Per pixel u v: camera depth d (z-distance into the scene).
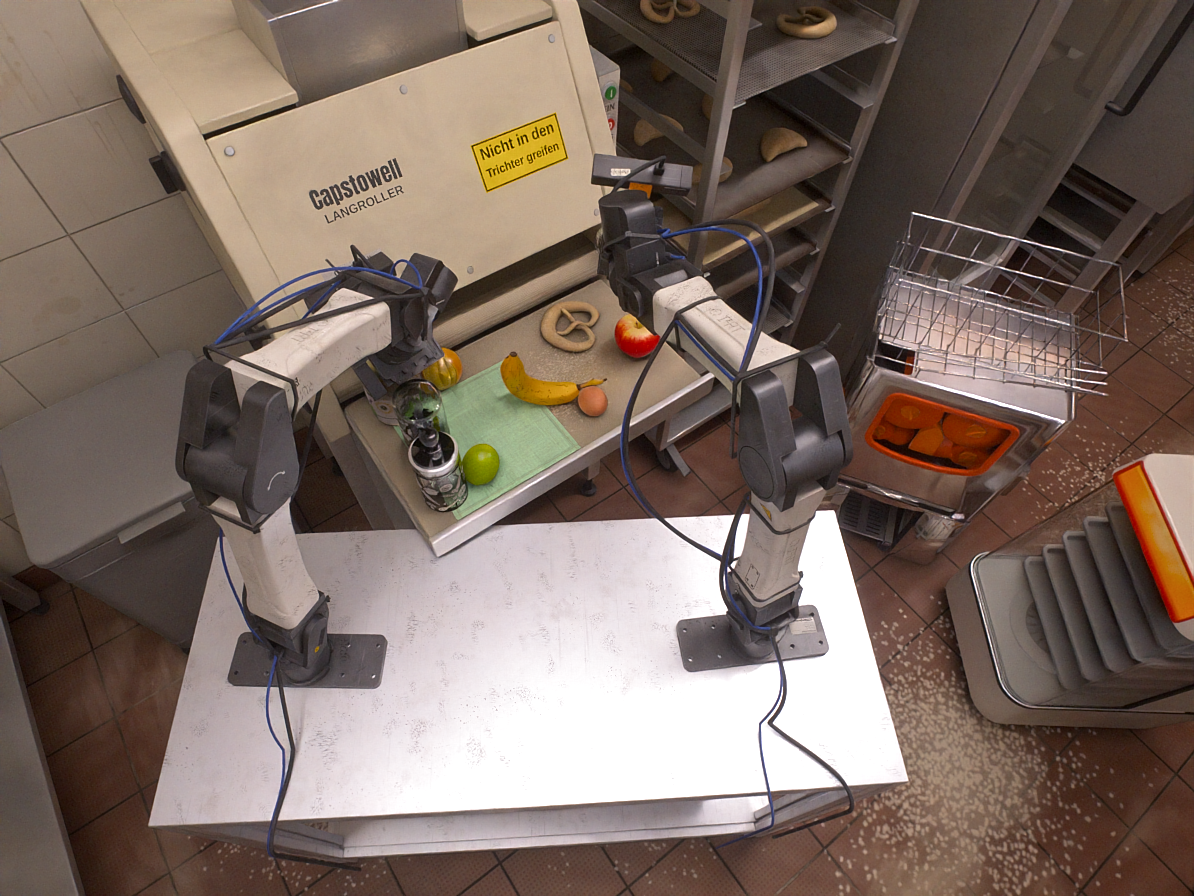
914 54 1.448
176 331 1.568
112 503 1.299
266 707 0.825
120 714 1.680
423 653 0.941
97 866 1.502
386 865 1.517
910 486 1.670
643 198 0.794
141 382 1.457
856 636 0.962
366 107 0.920
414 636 0.953
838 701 0.914
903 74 1.490
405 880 1.502
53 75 1.112
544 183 1.089
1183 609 1.179
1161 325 2.451
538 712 0.901
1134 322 2.456
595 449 1.061
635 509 2.012
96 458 1.352
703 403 2.034
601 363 1.176
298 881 1.497
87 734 1.653
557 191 1.105
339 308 0.721
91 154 1.224
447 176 1.007
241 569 0.747
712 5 1.062
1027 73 1.305
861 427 1.571
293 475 0.676
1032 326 1.463
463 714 0.898
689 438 2.151
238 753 0.867
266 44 0.890
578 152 1.101
